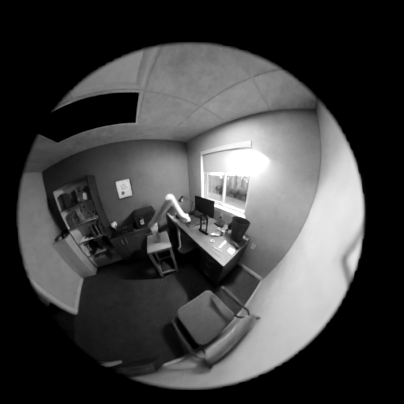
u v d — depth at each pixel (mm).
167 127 922
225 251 935
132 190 1428
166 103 427
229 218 1372
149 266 1464
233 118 645
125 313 586
